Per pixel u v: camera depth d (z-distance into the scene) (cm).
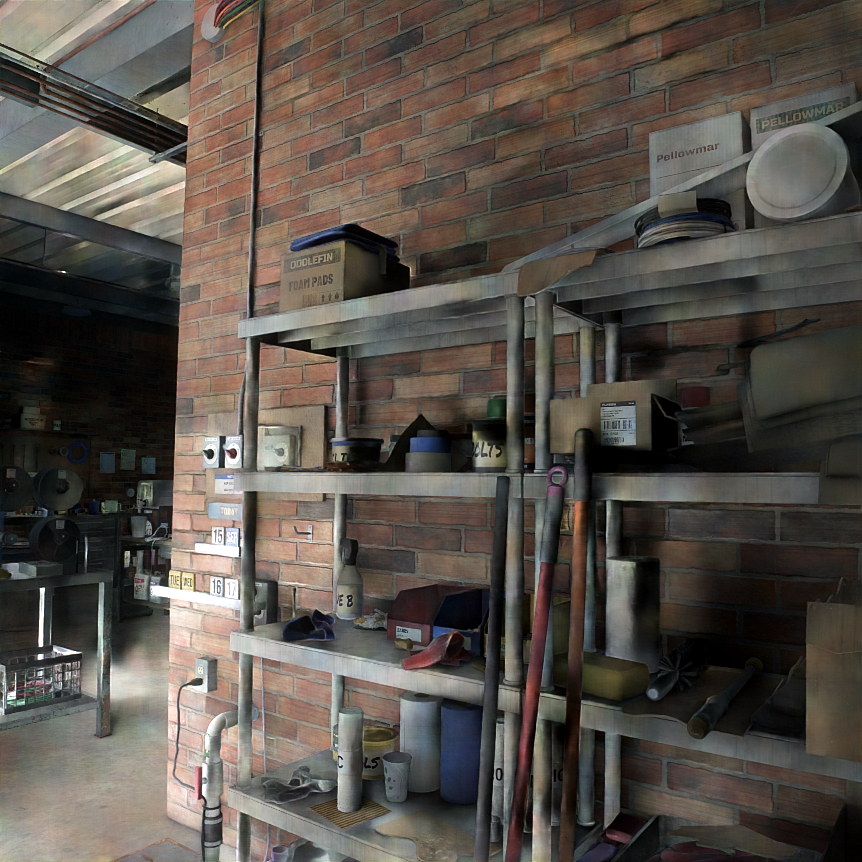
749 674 151.5
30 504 882.7
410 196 232.6
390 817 183.9
